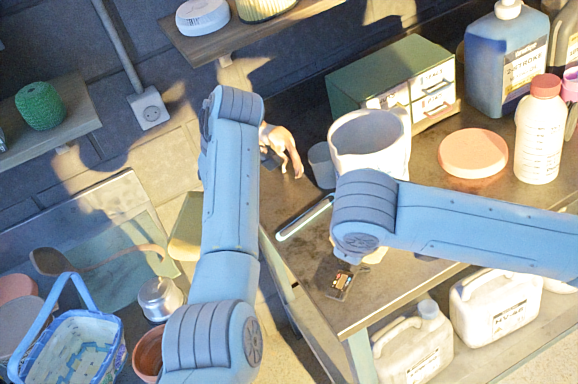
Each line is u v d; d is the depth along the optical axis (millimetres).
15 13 1085
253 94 834
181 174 1475
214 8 1094
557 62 1326
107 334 1079
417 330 1489
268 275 1864
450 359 1579
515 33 1197
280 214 1256
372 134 1147
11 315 1131
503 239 587
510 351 1588
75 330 1091
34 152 996
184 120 1395
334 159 1062
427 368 1520
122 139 1339
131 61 1249
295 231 1207
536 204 1116
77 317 1075
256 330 642
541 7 1636
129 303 1198
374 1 1457
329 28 1439
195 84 1349
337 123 1100
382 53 1331
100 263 1282
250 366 610
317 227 1202
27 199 1311
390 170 1039
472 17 1619
